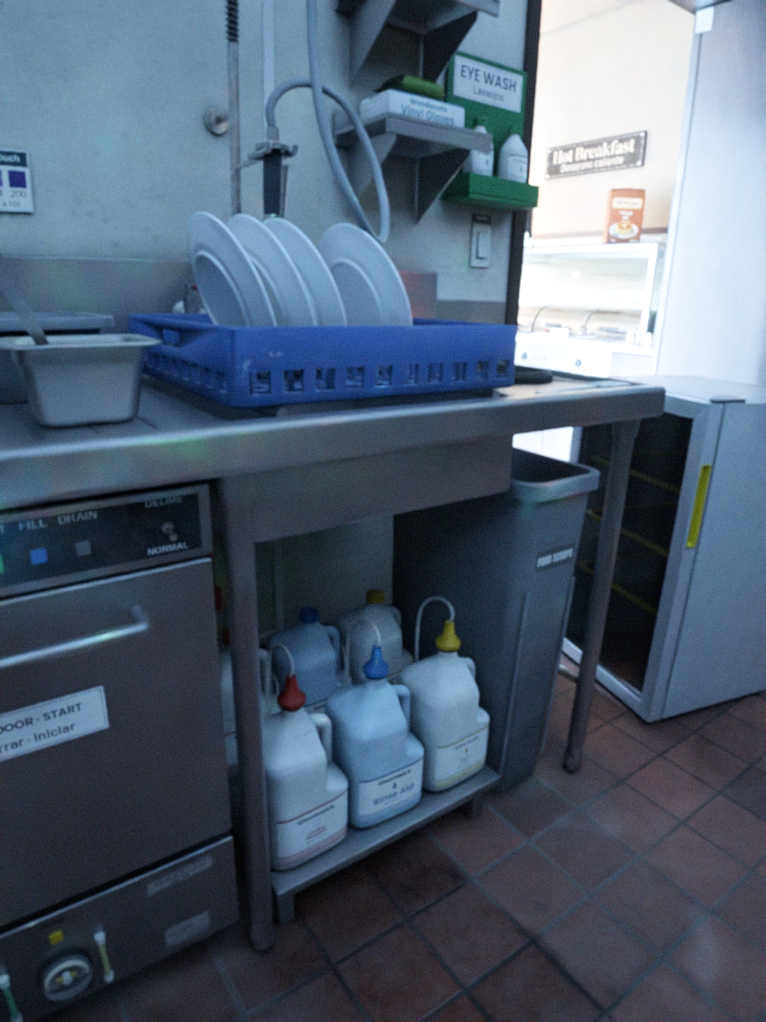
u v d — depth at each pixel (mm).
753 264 2157
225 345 773
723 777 1470
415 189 1588
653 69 3398
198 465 694
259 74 1295
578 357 3369
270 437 735
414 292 1622
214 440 697
